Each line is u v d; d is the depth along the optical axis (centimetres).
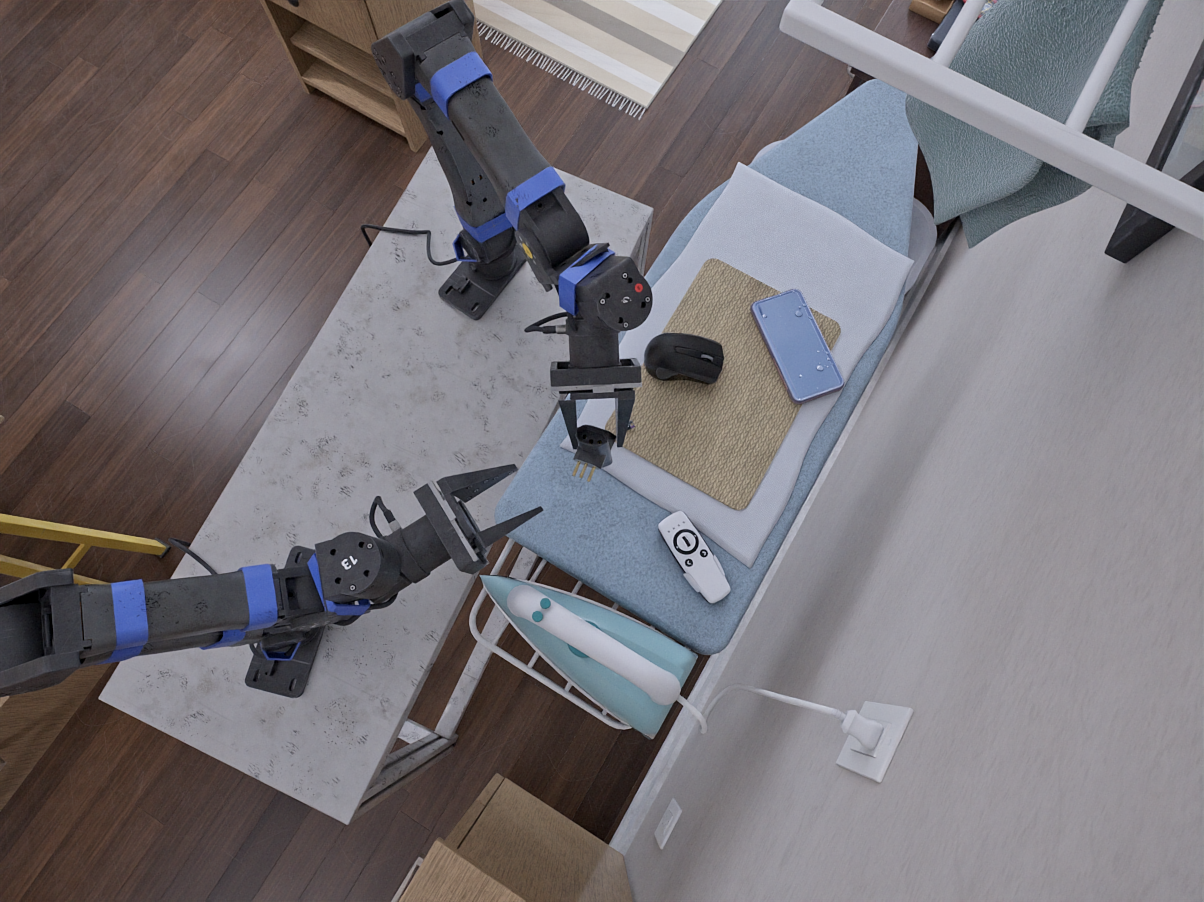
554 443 101.0
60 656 64.7
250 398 193.3
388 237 118.7
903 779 63.5
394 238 118.6
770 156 113.7
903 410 142.0
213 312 199.3
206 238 205.0
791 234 110.1
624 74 221.8
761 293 107.2
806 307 105.6
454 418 111.1
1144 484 54.0
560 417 102.0
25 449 188.3
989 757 53.5
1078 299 87.0
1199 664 40.0
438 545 82.1
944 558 82.0
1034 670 54.1
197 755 170.7
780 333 104.5
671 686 82.9
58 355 195.1
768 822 88.4
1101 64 43.0
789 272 108.5
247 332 198.0
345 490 107.8
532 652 178.4
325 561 74.9
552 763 172.1
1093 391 70.1
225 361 195.8
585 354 84.3
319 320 199.4
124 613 69.0
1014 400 88.6
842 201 111.9
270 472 108.2
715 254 108.9
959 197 73.4
